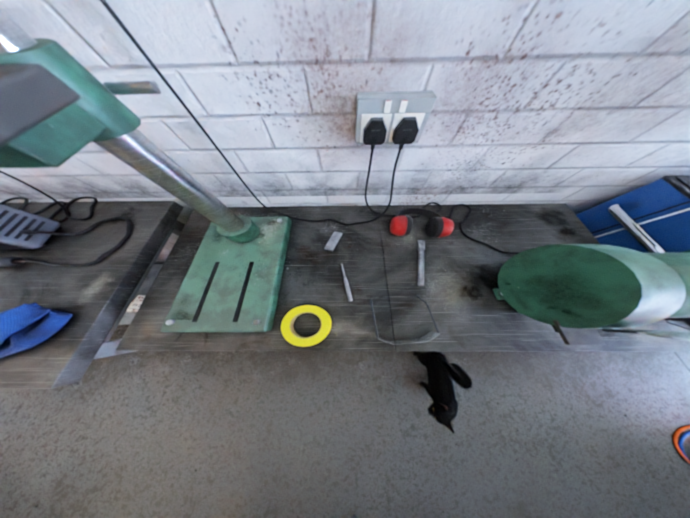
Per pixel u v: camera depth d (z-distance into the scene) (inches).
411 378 40.42
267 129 14.61
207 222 22.63
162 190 21.93
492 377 40.24
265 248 18.75
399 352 42.99
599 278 8.63
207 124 14.21
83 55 10.37
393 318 16.52
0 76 3.95
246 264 17.86
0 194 22.63
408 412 37.53
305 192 22.34
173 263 19.79
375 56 10.43
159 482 33.26
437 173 19.29
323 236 21.24
